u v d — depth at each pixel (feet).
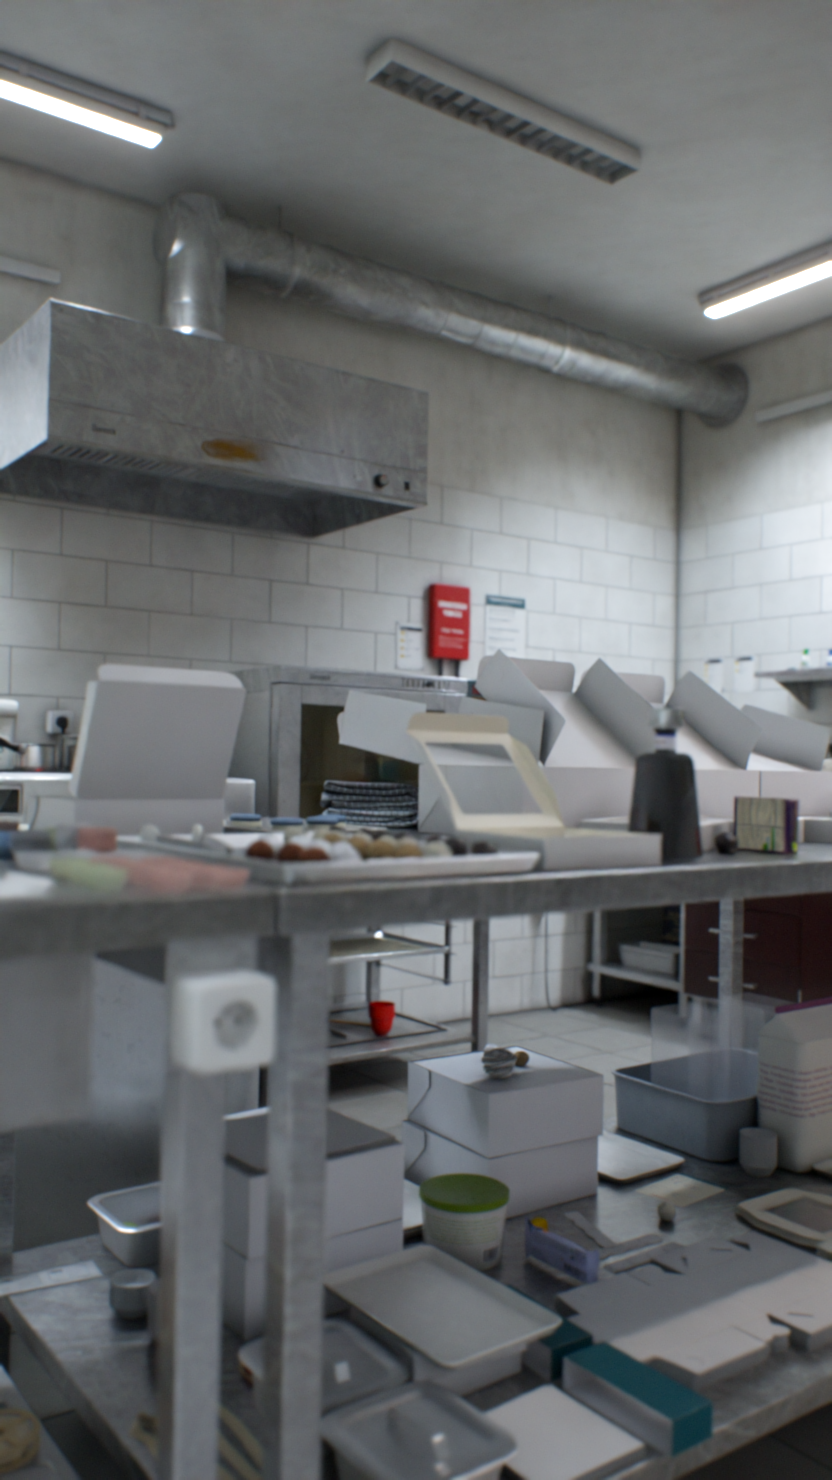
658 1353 4.907
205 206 11.927
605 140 11.210
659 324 15.992
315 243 12.793
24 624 11.981
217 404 10.731
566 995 16.342
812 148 11.399
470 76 10.250
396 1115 11.055
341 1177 5.387
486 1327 4.770
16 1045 2.946
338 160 11.787
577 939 16.467
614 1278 5.619
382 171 11.991
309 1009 3.443
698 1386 4.770
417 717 4.773
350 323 14.311
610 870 4.063
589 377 15.391
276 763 10.902
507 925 15.720
